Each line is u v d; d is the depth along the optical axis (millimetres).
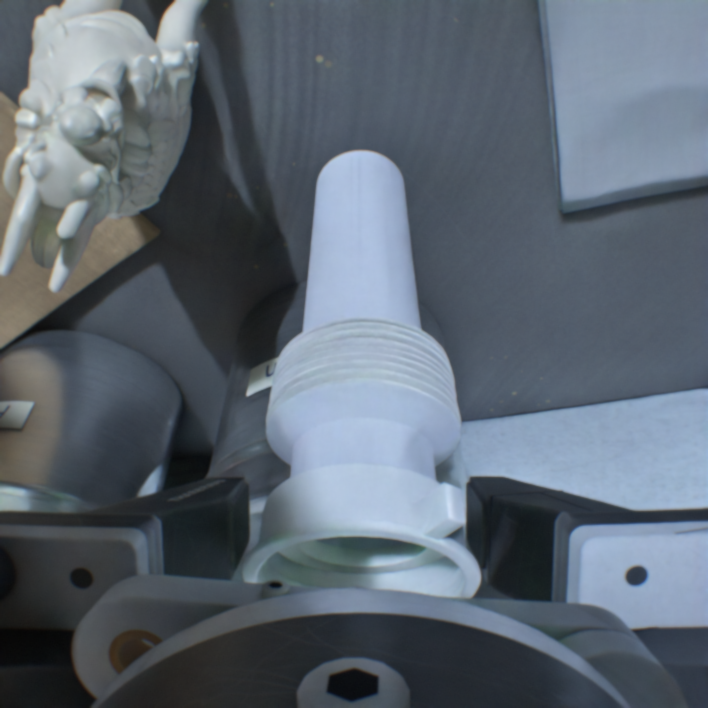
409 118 239
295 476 136
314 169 256
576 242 283
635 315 318
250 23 212
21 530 74
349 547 159
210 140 246
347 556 156
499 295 308
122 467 293
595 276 298
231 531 129
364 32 215
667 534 71
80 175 137
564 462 354
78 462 276
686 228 276
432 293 307
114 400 308
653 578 72
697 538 71
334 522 119
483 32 214
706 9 204
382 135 244
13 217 148
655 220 273
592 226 276
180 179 260
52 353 312
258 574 134
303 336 166
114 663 54
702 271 295
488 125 241
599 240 282
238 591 57
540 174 257
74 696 65
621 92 226
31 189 137
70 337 322
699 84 223
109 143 138
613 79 222
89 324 325
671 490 325
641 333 328
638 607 72
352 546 159
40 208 151
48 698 65
